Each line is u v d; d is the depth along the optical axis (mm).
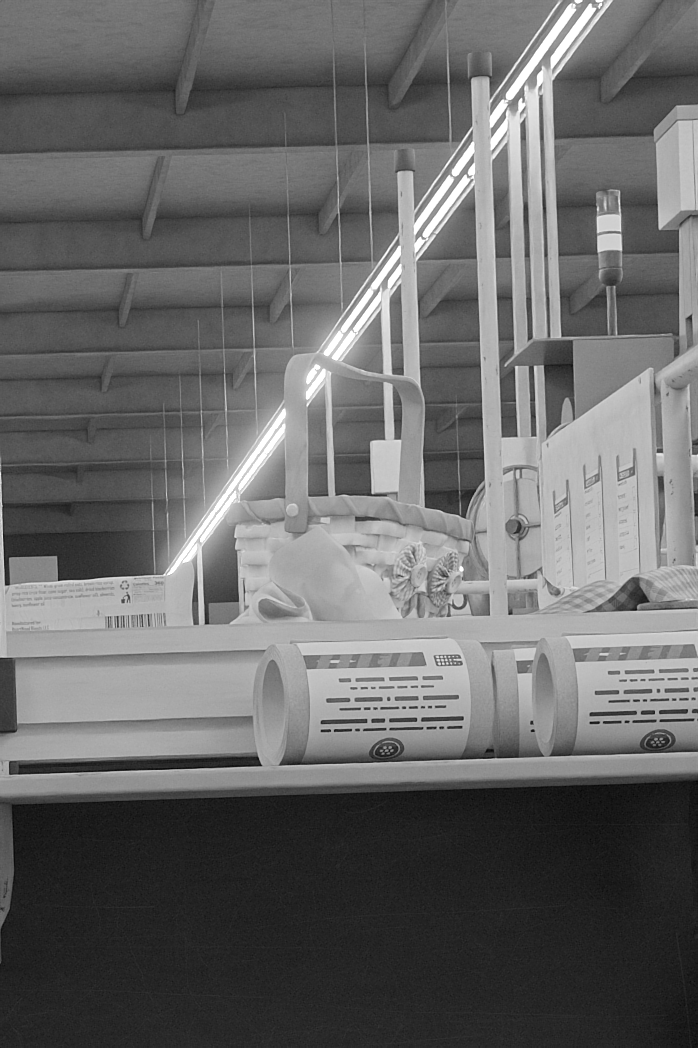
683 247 8959
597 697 1652
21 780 1588
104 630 1844
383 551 2315
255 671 1847
